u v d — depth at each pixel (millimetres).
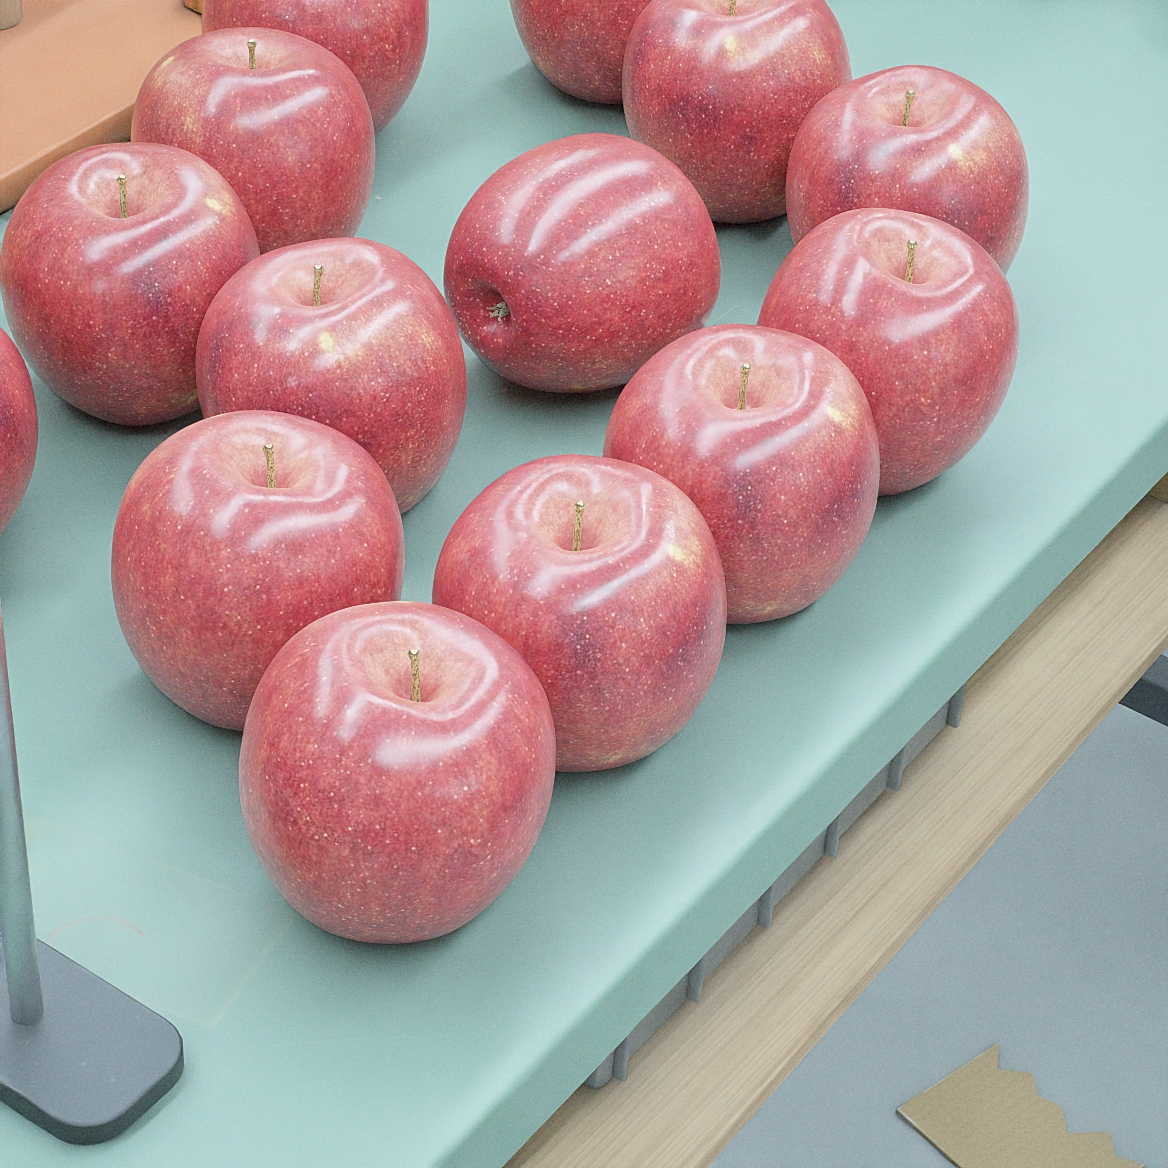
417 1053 716
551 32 1037
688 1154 1504
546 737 715
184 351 866
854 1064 1766
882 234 867
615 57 1036
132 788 783
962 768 1740
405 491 848
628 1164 1497
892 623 851
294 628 756
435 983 734
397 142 1045
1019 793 1726
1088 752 1992
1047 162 1056
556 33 1036
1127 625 1850
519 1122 722
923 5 1143
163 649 766
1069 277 998
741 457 791
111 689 813
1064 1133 1728
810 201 929
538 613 740
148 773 787
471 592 751
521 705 709
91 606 840
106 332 855
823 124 929
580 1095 1531
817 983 1600
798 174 934
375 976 735
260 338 820
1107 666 1819
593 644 741
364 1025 722
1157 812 1950
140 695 811
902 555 876
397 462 836
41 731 798
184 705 784
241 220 876
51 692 811
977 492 902
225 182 883
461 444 908
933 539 883
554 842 775
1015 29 1131
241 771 719
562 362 889
